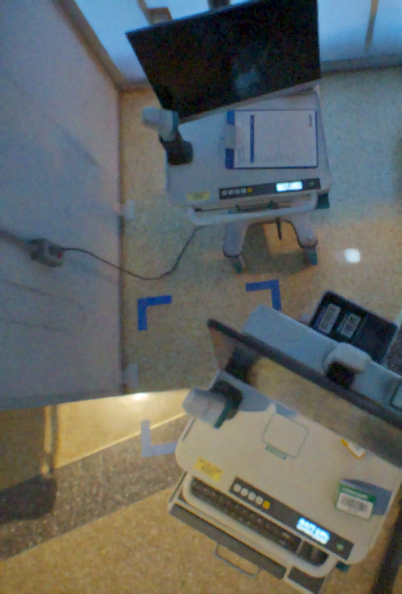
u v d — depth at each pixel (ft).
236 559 6.109
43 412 6.560
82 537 6.130
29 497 6.247
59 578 5.988
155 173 7.670
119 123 7.915
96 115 6.991
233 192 4.347
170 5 6.474
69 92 6.175
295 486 3.324
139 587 5.986
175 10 6.571
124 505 6.253
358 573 6.104
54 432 6.490
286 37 3.753
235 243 6.669
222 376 3.528
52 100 5.674
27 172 4.930
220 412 2.868
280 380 2.500
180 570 6.054
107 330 6.433
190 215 4.302
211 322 2.271
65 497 6.260
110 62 7.390
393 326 4.180
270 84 4.155
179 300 7.077
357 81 8.297
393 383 3.407
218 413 2.861
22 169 4.844
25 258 4.694
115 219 7.227
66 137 5.914
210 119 4.574
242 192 4.339
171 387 6.710
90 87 6.896
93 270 6.216
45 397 4.729
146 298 7.069
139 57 3.448
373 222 7.535
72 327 5.477
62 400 5.043
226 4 3.551
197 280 7.175
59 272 5.330
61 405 6.594
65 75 6.121
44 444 6.441
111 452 6.438
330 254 7.359
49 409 6.574
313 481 3.337
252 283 7.185
